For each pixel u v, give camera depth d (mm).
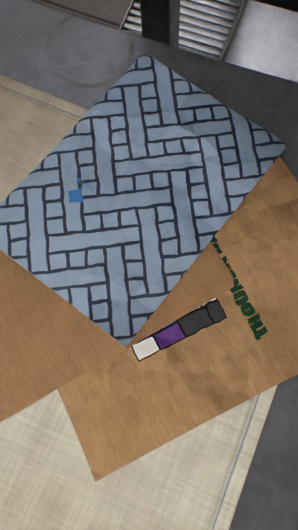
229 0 919
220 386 367
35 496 351
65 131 432
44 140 430
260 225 402
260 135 426
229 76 447
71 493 351
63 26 466
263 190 410
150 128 430
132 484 351
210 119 433
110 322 380
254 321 380
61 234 401
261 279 389
